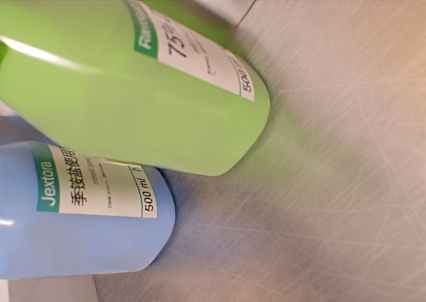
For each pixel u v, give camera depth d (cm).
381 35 17.0
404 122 15.5
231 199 21.9
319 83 18.9
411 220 14.7
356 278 15.8
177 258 24.4
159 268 25.6
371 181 16.1
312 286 17.2
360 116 17.0
